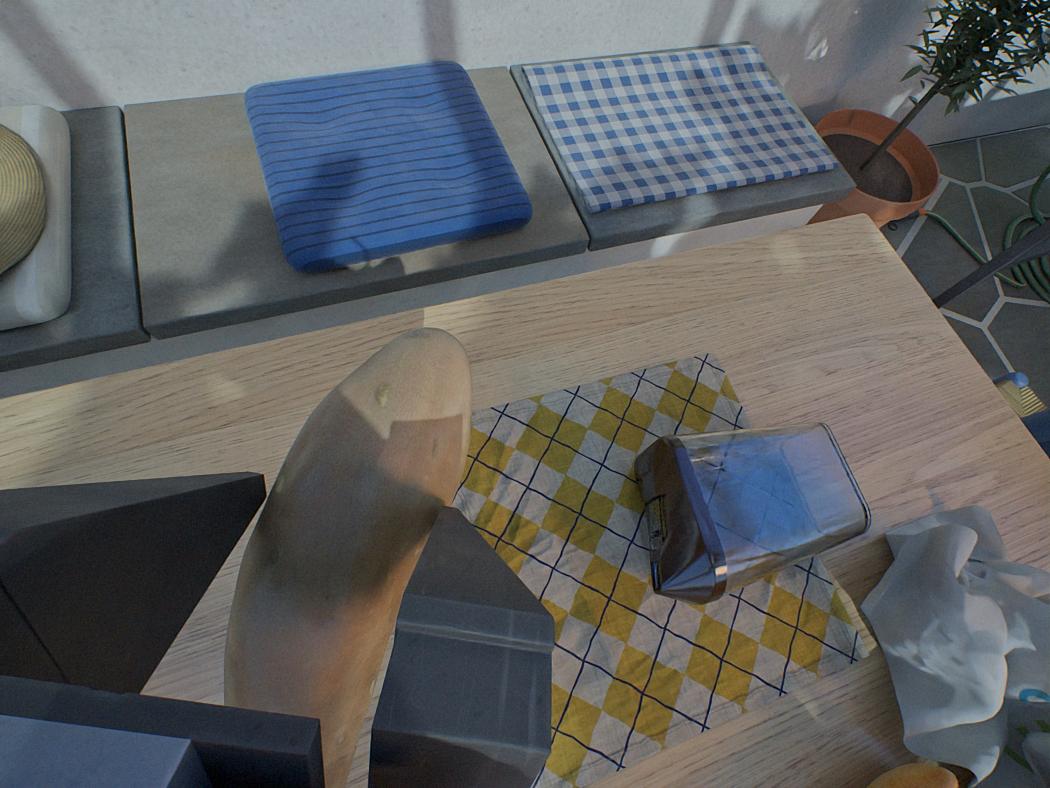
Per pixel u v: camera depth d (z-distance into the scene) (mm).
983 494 420
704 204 937
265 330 829
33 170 714
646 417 408
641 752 314
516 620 81
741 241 500
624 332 439
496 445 382
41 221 693
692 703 329
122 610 106
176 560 123
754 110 1052
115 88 836
